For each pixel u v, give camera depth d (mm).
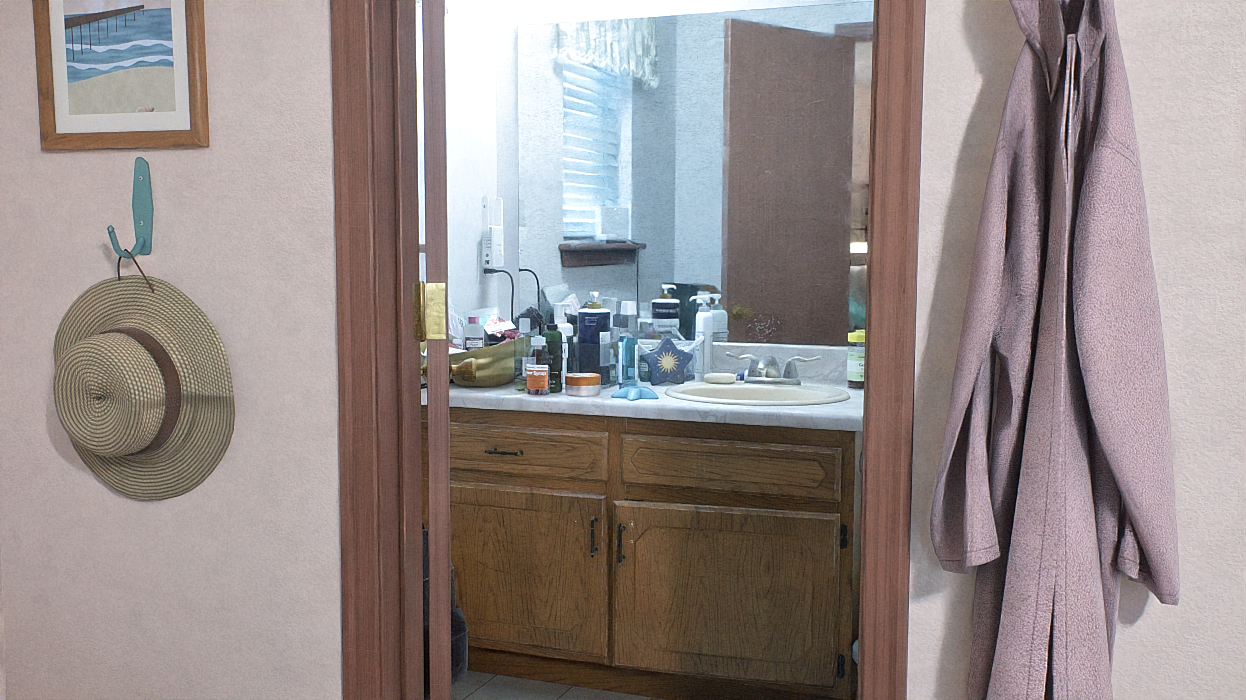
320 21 1781
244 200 1858
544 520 3181
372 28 1751
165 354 1878
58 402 1870
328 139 1794
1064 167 1258
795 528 2925
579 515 3143
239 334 1883
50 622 2074
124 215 1943
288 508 1878
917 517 1530
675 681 3190
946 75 1471
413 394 1872
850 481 2899
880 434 1529
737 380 3462
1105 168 1279
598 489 3140
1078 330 1274
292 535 1880
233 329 1886
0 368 2065
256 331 1871
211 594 1946
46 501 2055
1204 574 1417
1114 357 1278
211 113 1865
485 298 3721
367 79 1754
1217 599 1415
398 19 1794
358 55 1753
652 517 3017
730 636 2992
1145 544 1320
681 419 3004
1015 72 1340
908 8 1469
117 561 2010
